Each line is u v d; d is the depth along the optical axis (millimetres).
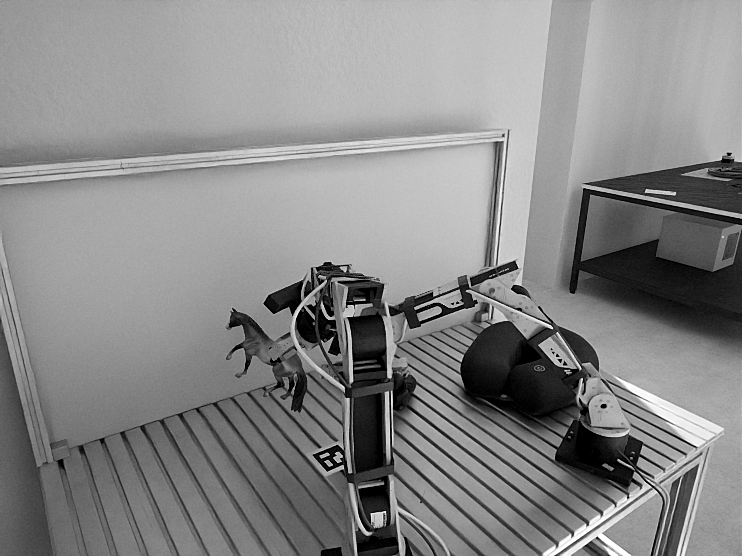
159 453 1140
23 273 1011
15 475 1141
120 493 1049
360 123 1379
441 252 1594
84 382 1130
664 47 3856
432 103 1492
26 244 1000
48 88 983
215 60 1135
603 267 3674
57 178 972
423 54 1429
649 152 4132
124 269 1110
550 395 1249
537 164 3827
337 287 773
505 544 929
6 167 925
